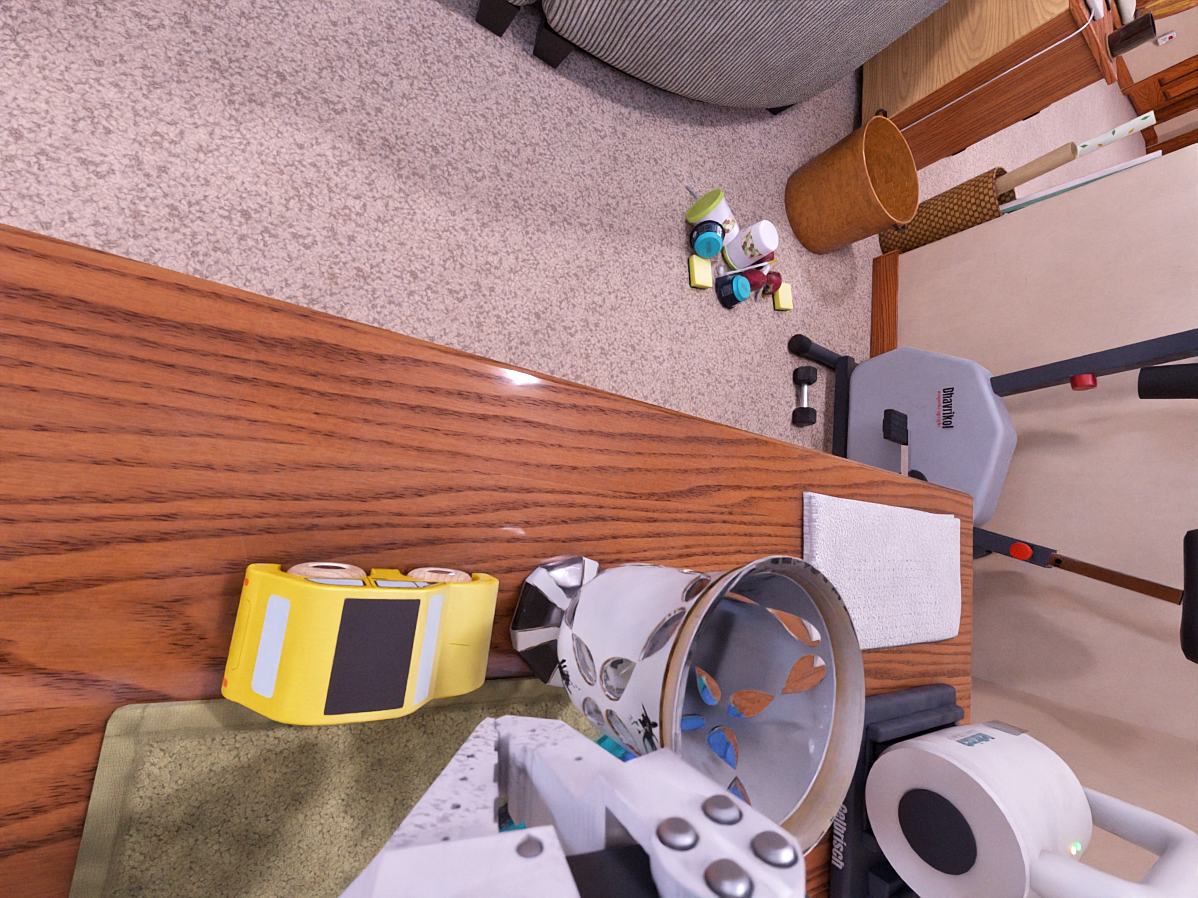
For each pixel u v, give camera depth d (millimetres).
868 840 357
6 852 148
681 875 63
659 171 1391
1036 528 1399
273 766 184
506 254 1118
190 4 826
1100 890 259
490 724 128
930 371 1399
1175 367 996
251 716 182
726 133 1559
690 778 84
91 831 156
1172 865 279
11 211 696
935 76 1687
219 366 187
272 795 183
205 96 831
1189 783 849
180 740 170
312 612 158
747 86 1282
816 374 1622
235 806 177
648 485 295
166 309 179
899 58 1824
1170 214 1265
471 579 213
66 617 160
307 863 188
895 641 422
